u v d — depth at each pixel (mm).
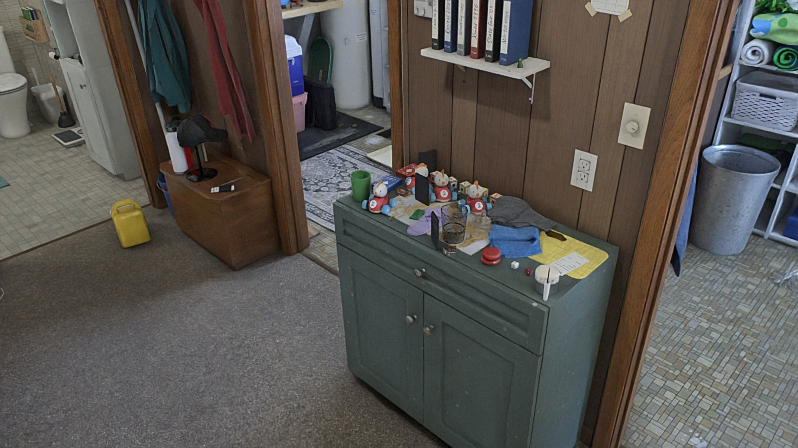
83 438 2221
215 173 3094
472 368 1812
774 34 2824
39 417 2310
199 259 3222
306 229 3245
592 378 2016
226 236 2983
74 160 4352
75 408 2346
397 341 2056
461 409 1942
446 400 1991
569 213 1819
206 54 3024
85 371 2518
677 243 1847
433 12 1734
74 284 3047
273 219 3164
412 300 1893
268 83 2736
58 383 2462
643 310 1772
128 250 3310
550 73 1676
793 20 2759
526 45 1663
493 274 1633
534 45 1677
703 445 2148
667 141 1503
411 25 1972
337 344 2633
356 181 1945
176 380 2464
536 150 1814
